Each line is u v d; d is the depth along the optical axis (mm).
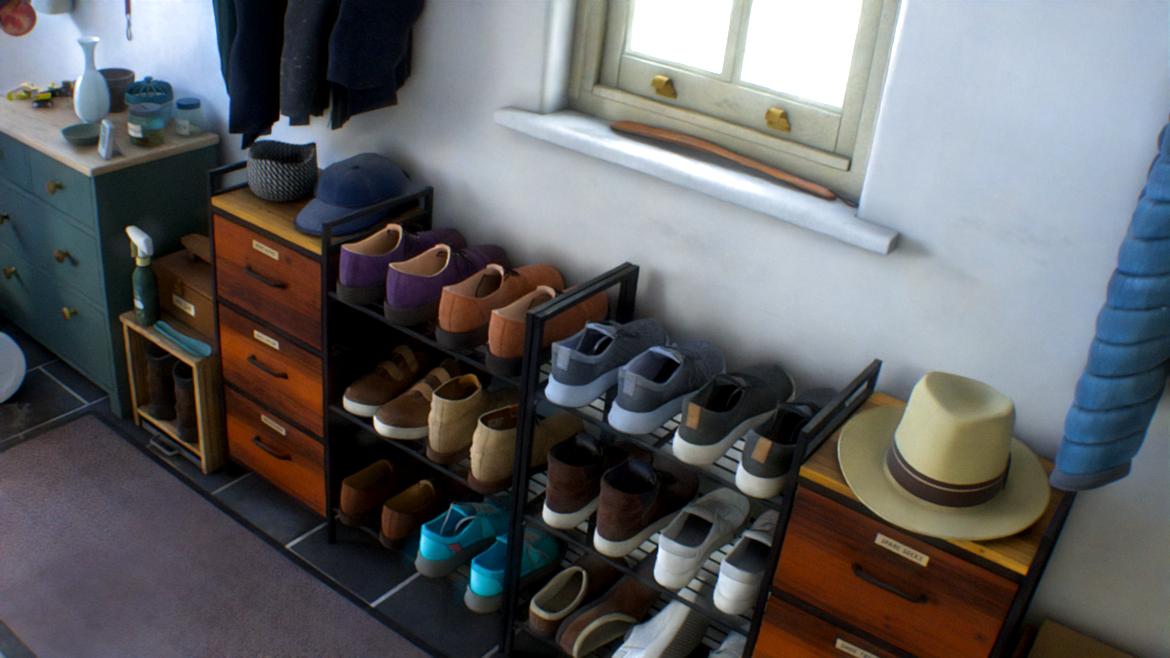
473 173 2081
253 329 2164
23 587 1986
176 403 2400
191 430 2401
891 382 1688
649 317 1939
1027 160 1444
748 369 1762
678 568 1689
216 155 2528
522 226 2050
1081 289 1454
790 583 1546
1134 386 1182
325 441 2133
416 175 2177
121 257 2397
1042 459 1540
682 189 1807
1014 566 1315
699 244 1823
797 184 1711
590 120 1937
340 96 1980
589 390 1706
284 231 1991
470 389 2017
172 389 2462
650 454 1976
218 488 2373
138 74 2680
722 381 1664
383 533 2107
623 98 1909
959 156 1503
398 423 1988
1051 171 1428
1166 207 1110
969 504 1395
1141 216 1135
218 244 2143
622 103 1915
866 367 1632
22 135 2395
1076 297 1462
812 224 1633
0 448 2385
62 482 2302
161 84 2492
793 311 1755
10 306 2776
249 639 1961
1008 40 1405
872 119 1647
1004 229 1497
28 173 2458
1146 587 1524
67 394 2629
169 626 1959
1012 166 1460
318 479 2200
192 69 2527
